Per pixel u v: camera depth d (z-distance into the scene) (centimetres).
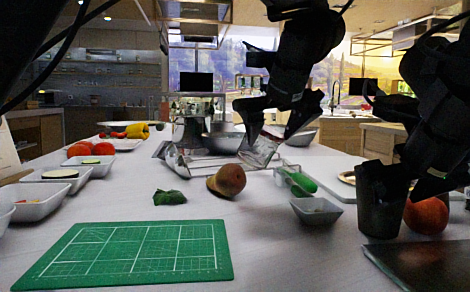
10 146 73.7
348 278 35.8
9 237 44.2
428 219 46.4
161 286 33.5
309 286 34.1
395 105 39.1
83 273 35.2
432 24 535.8
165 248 41.5
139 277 34.7
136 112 648.7
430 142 33.7
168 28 637.0
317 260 39.7
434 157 34.1
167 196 60.1
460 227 51.4
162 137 158.9
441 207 46.6
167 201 58.7
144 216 53.1
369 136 312.3
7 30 16.1
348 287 34.1
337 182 73.0
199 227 48.4
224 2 427.6
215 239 44.4
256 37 720.4
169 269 36.4
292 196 65.9
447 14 472.1
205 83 689.8
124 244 42.3
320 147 136.1
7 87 16.5
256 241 44.6
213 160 102.4
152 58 693.5
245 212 56.0
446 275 35.8
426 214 46.5
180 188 69.9
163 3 445.6
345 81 767.0
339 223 51.9
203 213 55.0
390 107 39.6
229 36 710.9
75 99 680.3
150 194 65.2
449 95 31.0
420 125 35.1
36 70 644.7
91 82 668.8
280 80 44.1
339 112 730.6
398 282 34.2
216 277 35.0
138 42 685.9
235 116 696.0
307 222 49.9
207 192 67.4
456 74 28.6
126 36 680.5
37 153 455.1
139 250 40.8
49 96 658.4
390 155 277.2
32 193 56.8
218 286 33.8
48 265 36.7
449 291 32.8
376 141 300.5
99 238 44.0
